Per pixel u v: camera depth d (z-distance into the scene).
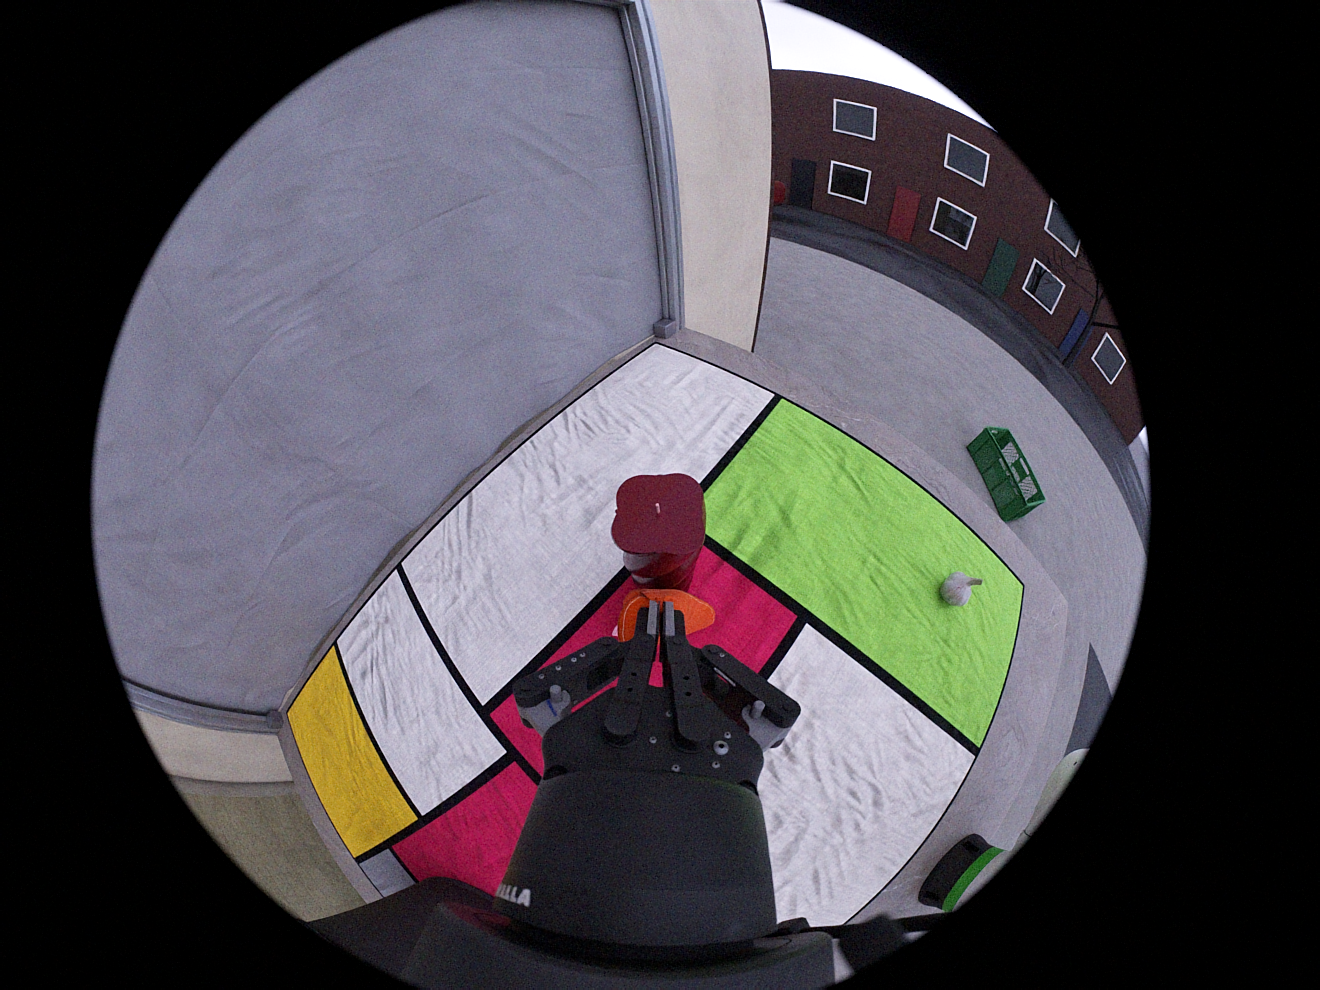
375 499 0.389
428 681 0.345
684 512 0.204
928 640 0.255
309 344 0.201
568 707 0.108
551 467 0.500
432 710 0.322
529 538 0.440
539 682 0.110
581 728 0.090
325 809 0.196
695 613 0.277
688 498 0.208
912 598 0.291
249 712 0.230
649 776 0.053
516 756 0.285
